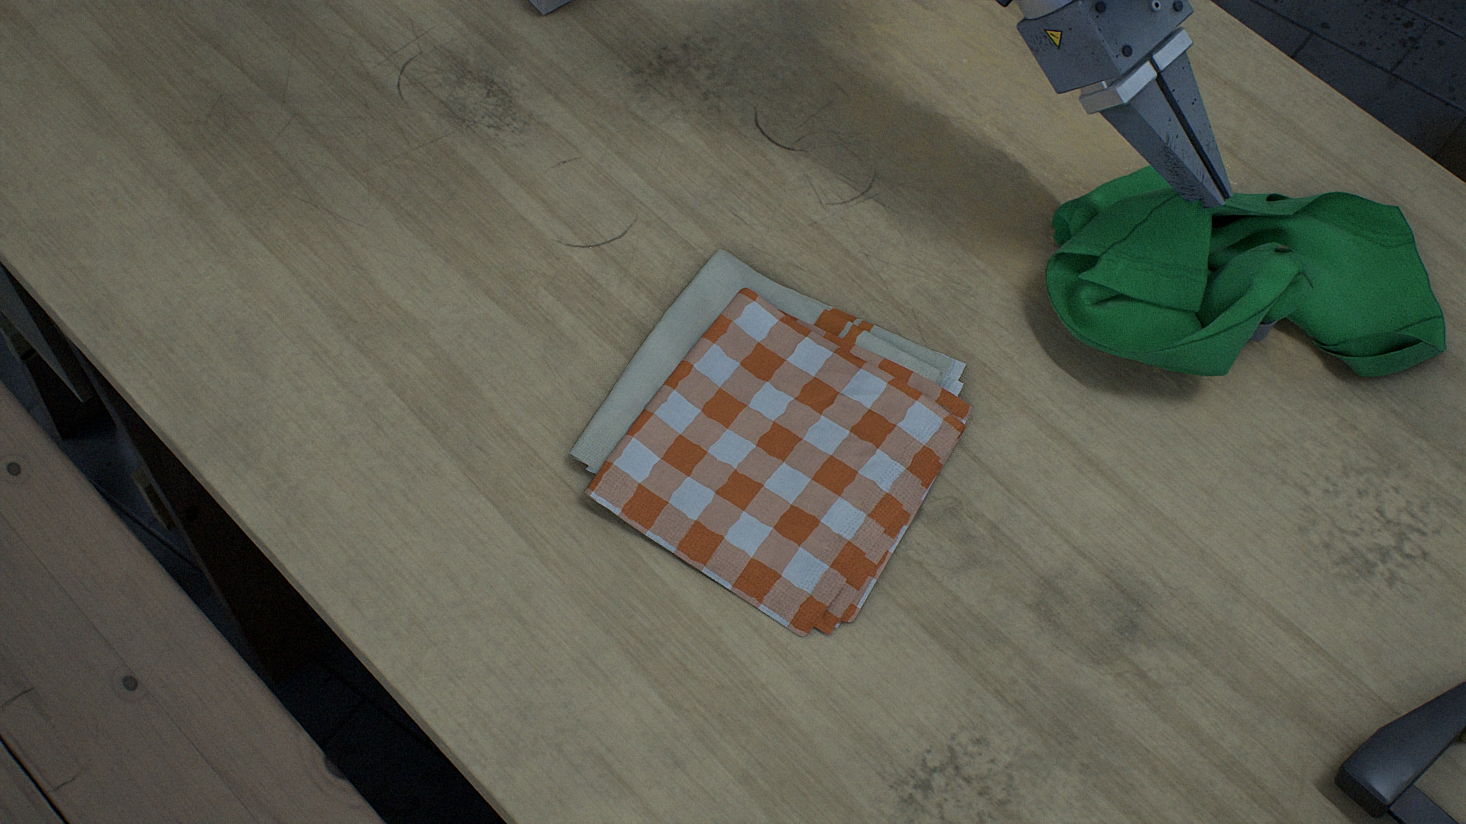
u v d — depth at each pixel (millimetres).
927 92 1269
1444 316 1180
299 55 1288
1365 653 1070
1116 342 1154
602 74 1278
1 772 1071
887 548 1098
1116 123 1107
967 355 1168
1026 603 1086
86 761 1073
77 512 1151
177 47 1292
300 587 1103
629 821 1024
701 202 1226
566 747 1045
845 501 1104
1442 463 1129
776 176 1236
